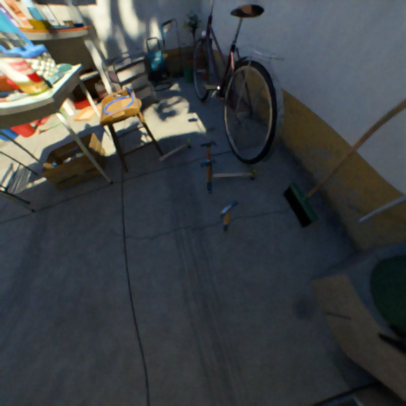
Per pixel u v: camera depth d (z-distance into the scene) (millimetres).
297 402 516
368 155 623
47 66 639
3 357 663
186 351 644
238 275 827
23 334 696
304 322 659
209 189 1071
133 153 1388
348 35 562
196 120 1573
